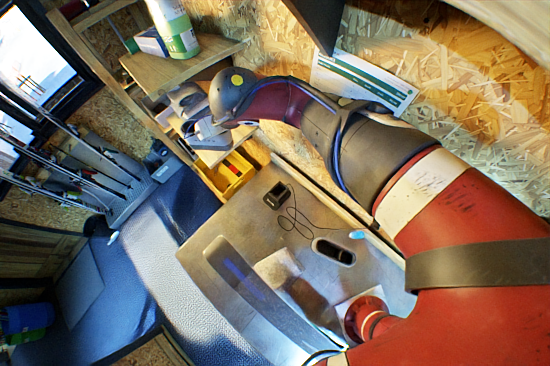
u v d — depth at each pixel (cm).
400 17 13.7
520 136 10.8
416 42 14.7
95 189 127.4
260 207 71.0
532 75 6.7
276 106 26.2
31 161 65.1
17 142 48.2
